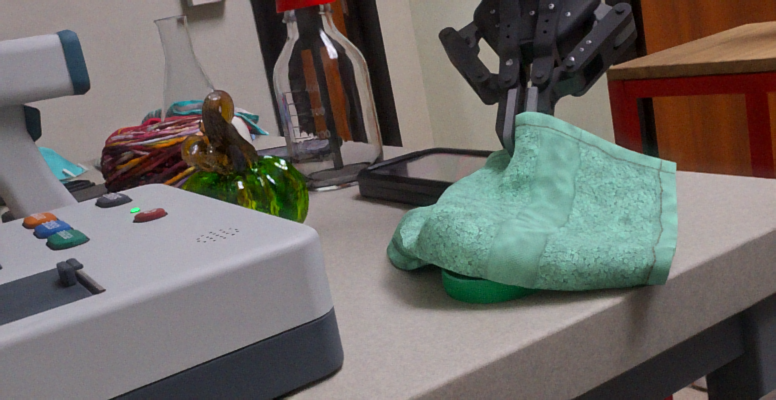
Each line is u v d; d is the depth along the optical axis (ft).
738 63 3.066
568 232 1.447
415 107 10.362
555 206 1.529
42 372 0.986
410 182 2.073
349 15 10.067
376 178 2.203
